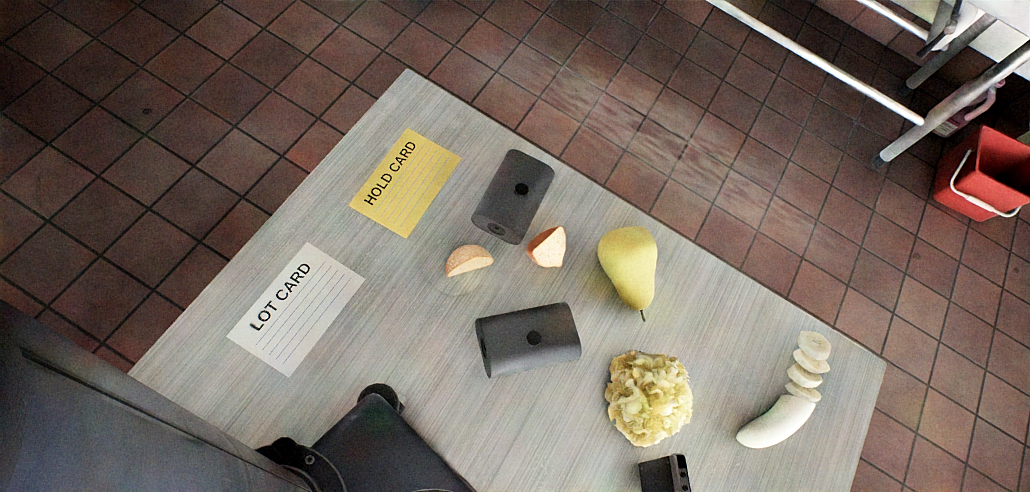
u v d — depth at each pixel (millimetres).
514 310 685
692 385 690
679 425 636
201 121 1695
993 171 2112
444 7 2014
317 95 1796
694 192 1913
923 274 1956
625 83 2033
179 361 600
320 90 1804
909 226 2022
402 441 432
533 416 643
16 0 1733
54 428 80
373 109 752
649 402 627
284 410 600
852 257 1930
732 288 749
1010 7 1517
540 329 646
